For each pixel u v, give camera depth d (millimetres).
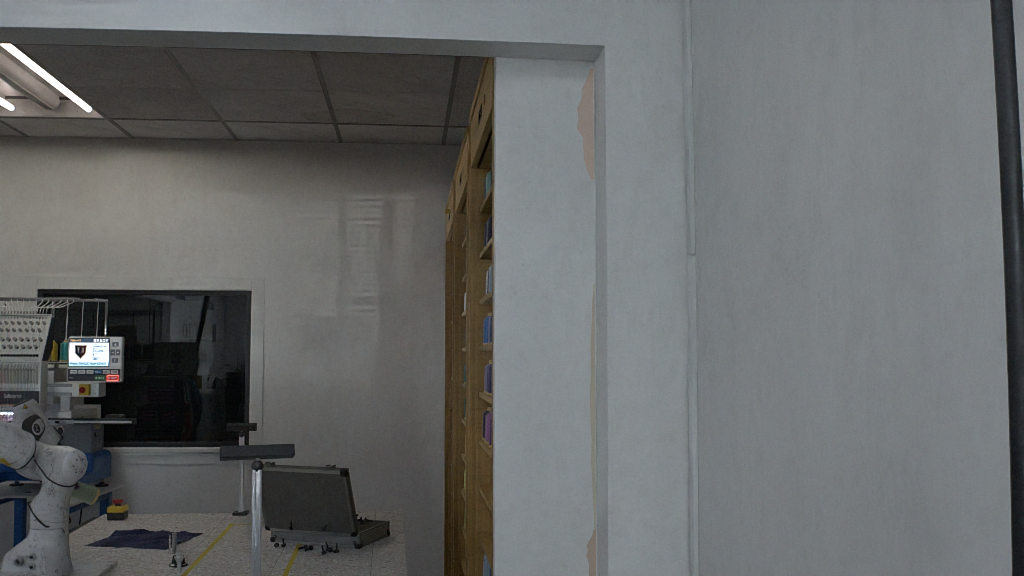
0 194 5163
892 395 1259
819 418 1487
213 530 3474
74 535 3333
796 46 1586
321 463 5267
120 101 4499
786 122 1629
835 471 1427
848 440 1386
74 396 4465
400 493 5306
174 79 4146
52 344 4489
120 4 2101
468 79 4174
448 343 5287
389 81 4209
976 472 1064
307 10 2152
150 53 3779
